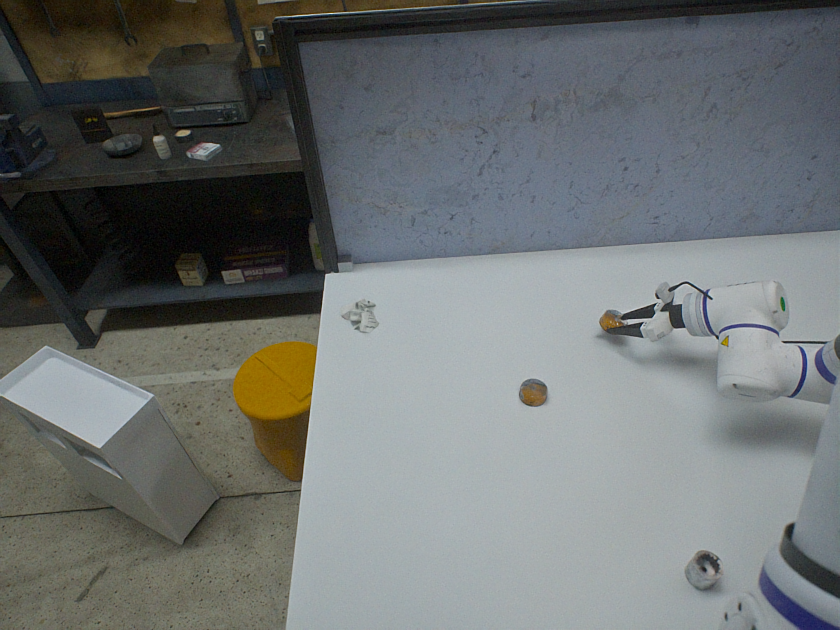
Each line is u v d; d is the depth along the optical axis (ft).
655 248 5.084
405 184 4.558
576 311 4.508
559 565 3.018
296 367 6.220
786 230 5.132
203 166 6.462
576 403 3.822
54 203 8.730
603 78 4.023
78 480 6.376
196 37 7.615
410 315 4.565
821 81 4.131
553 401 3.843
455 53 3.840
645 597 2.877
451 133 4.261
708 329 3.537
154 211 9.631
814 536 1.891
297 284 8.310
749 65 4.015
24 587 5.810
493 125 4.234
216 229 9.536
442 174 4.511
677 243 5.125
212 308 9.002
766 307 3.243
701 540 3.082
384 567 3.054
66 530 6.262
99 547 6.095
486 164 4.468
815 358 3.076
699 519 3.172
